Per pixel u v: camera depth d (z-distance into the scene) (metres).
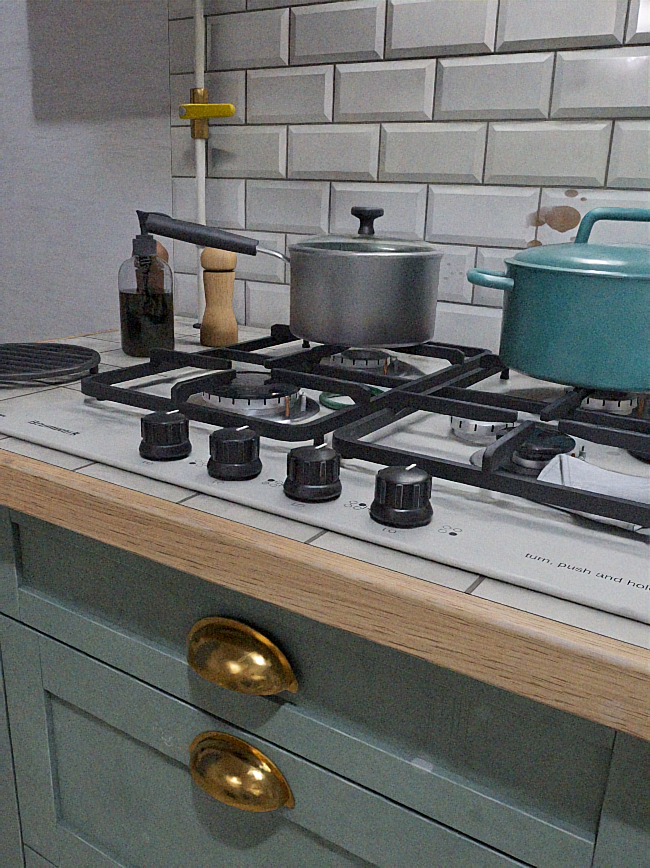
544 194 0.927
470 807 0.490
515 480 0.513
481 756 0.485
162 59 1.192
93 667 0.676
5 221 1.483
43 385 0.839
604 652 0.376
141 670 0.639
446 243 1.010
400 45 0.976
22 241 1.470
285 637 0.552
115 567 0.638
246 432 0.570
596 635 0.390
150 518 0.527
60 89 1.323
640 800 0.425
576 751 0.448
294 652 0.551
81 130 1.319
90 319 1.420
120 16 1.216
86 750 0.728
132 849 0.727
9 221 1.477
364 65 1.010
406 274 0.826
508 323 0.751
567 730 0.439
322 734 0.545
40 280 1.469
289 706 0.560
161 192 1.257
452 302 1.026
